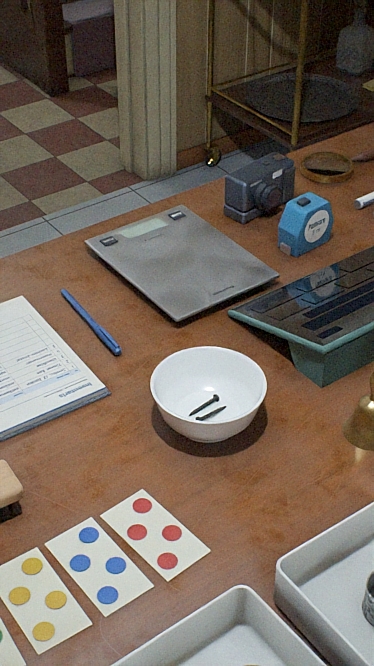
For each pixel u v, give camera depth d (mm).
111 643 799
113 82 3546
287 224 1240
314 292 1149
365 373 1072
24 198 2882
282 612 824
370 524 871
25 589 839
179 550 874
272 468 957
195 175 2998
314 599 831
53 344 1098
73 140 3180
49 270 1228
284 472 953
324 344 1023
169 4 2663
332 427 1003
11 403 1020
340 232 1302
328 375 1046
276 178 1319
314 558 841
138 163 2965
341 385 1056
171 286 1170
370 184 1406
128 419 1011
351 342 1041
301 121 2711
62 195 2897
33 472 951
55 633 805
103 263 1241
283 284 1206
